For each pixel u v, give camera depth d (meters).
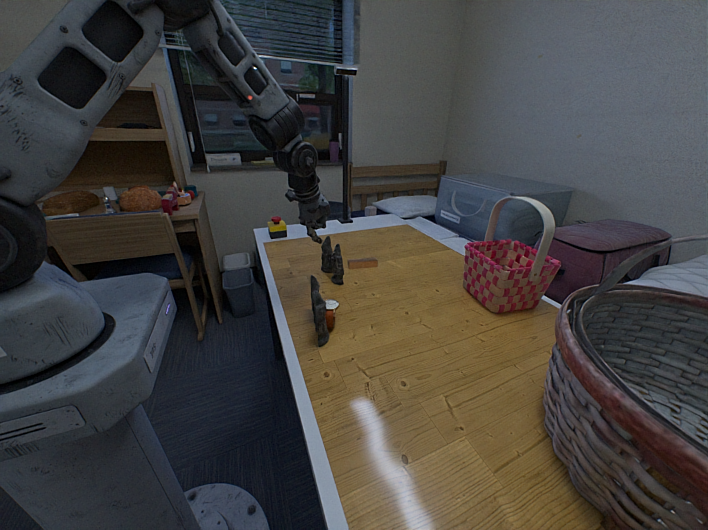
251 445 1.121
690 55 1.171
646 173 1.352
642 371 0.491
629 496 0.284
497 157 2.089
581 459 0.332
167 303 0.530
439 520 0.326
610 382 0.285
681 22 1.180
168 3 0.333
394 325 0.645
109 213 1.333
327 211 0.649
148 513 0.511
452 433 0.419
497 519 0.328
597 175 1.535
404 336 0.612
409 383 0.500
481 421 0.437
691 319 0.443
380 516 0.328
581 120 1.563
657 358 0.479
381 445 0.402
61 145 0.308
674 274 0.917
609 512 0.313
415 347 0.582
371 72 2.069
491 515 0.331
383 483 0.359
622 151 1.421
